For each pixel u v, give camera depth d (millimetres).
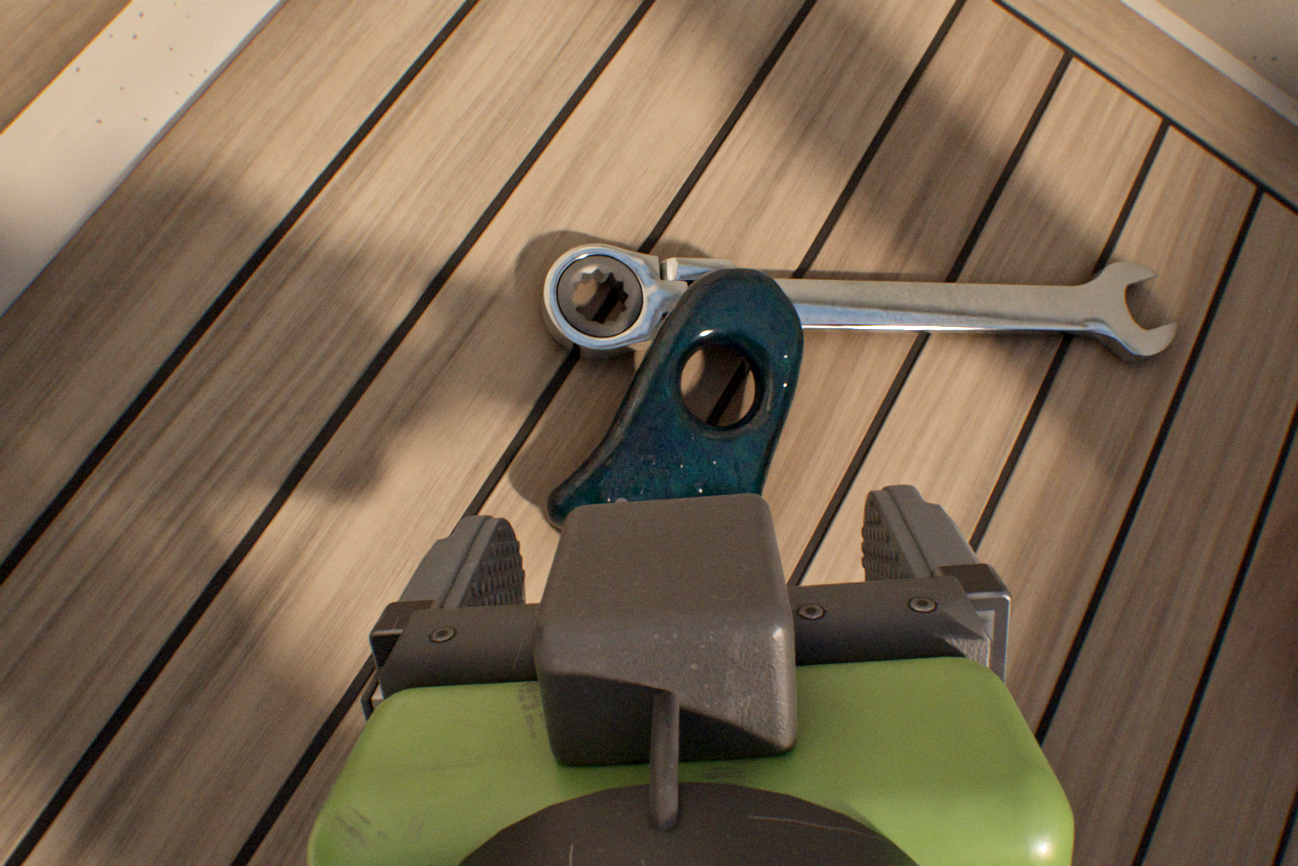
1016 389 316
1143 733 298
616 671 100
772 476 291
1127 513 316
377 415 270
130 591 247
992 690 113
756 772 102
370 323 275
